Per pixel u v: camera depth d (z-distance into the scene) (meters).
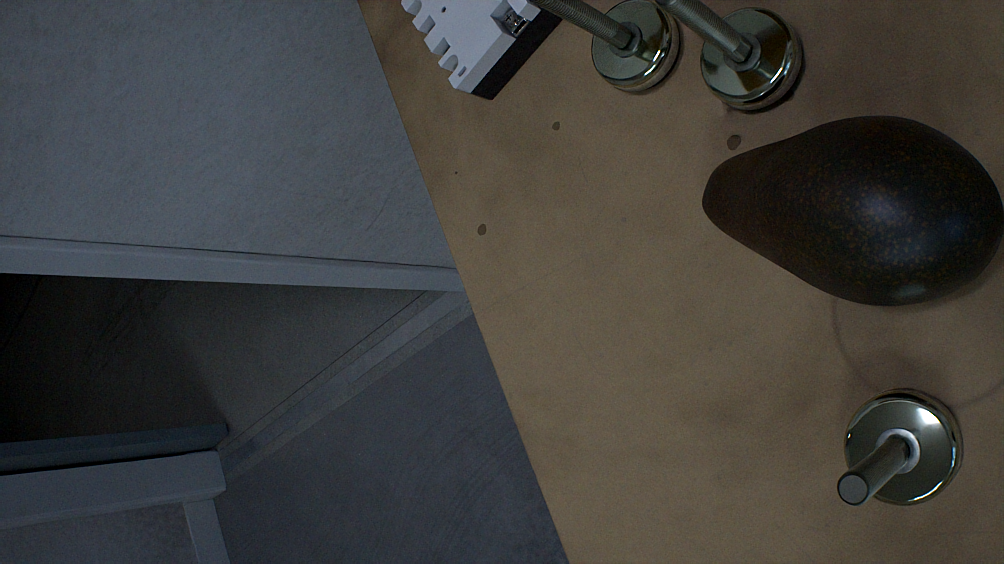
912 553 0.245
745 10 0.279
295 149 0.735
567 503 0.346
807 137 0.229
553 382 0.354
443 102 0.410
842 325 0.267
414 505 1.502
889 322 0.256
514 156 0.375
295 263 0.934
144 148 0.640
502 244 0.378
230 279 0.902
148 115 0.604
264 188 0.776
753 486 0.287
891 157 0.197
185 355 2.187
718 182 0.272
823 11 0.273
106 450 1.729
